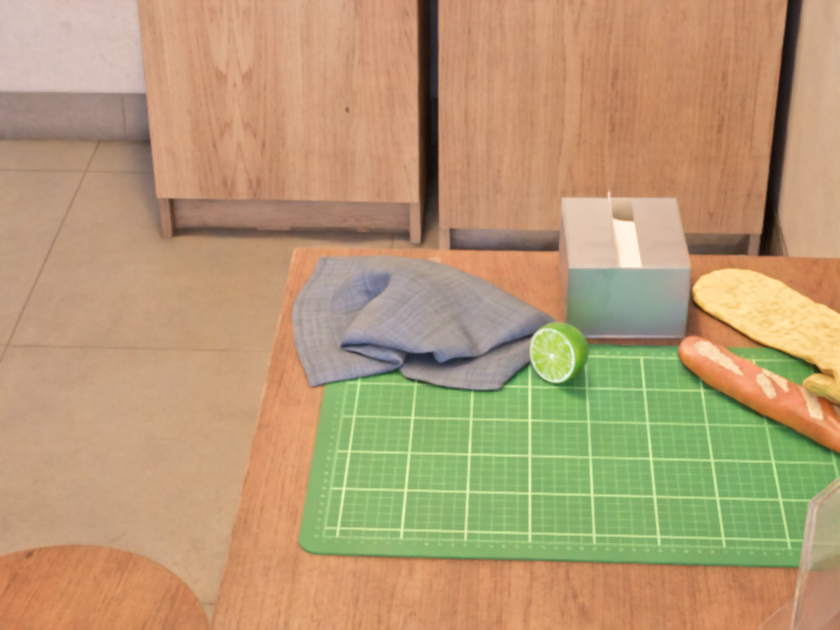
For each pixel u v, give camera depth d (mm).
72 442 2624
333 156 3006
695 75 2837
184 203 3134
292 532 1383
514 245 3083
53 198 3261
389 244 3110
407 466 1449
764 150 2903
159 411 2689
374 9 2858
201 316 2915
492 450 1467
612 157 2924
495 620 1296
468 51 2835
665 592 1321
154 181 3314
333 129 2978
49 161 3386
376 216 3128
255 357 2812
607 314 1600
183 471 2563
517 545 1364
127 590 1671
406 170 3014
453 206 2990
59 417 2678
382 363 1562
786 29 2938
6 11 3328
